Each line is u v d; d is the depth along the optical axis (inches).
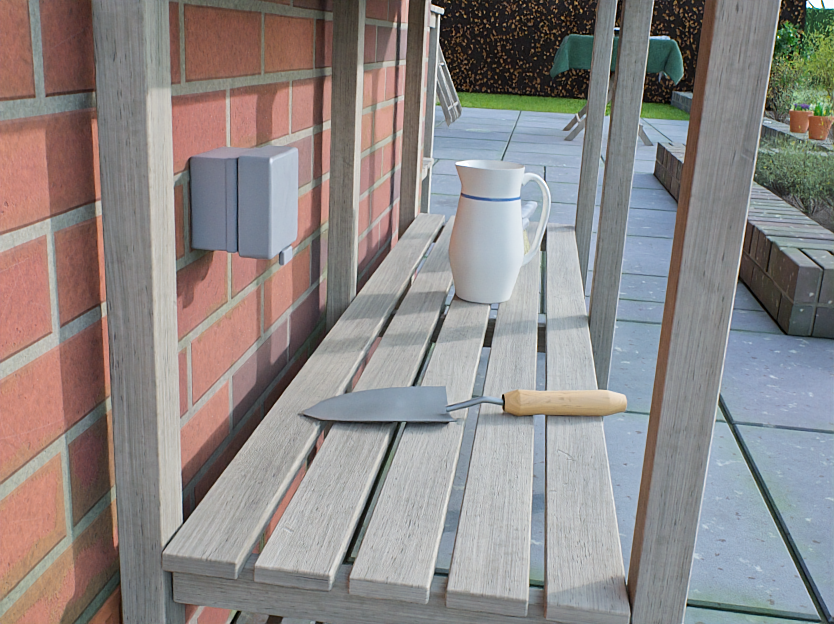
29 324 21.94
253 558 26.94
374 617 26.31
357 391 37.00
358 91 48.40
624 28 45.24
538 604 25.48
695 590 44.54
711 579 45.54
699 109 21.02
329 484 30.30
